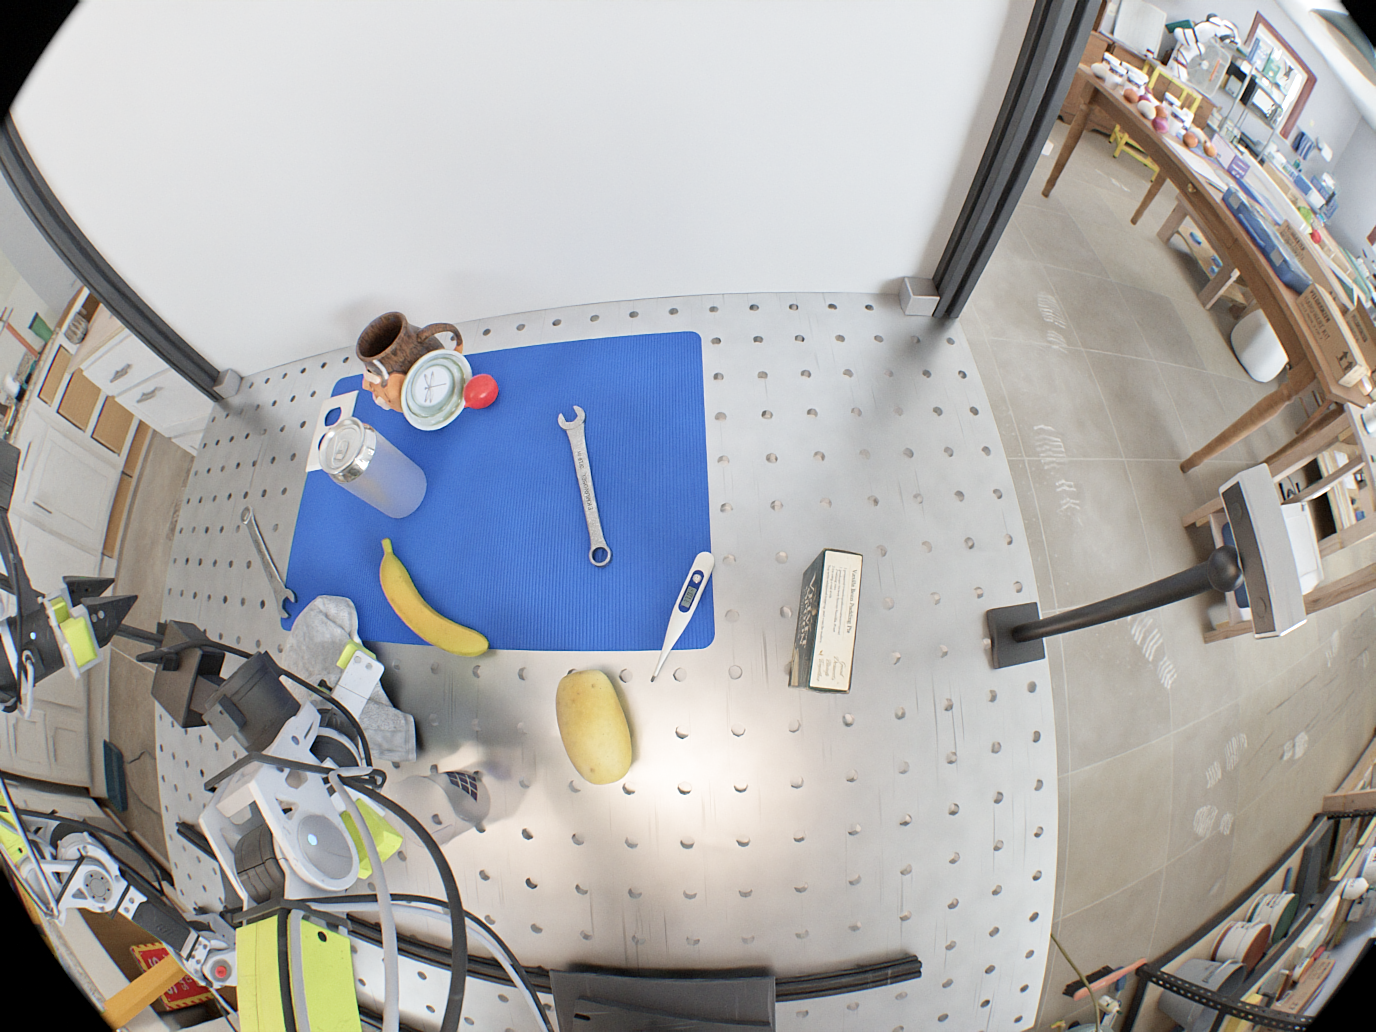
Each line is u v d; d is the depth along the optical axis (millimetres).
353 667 306
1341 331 451
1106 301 1537
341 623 413
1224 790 801
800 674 361
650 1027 260
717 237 502
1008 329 1457
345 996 92
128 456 1307
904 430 509
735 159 407
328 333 557
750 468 496
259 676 197
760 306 578
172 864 273
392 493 436
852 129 370
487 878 351
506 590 452
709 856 359
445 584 455
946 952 301
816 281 568
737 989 284
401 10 207
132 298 331
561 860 357
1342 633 881
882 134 372
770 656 427
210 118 204
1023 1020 242
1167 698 967
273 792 147
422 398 486
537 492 490
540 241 485
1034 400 1347
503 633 436
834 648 344
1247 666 951
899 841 355
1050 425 1312
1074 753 951
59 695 596
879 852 352
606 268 535
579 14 255
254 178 298
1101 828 853
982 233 434
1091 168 2019
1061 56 229
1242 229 716
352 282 483
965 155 380
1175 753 896
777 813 373
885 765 384
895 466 493
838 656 342
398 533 477
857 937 319
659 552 463
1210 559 181
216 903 268
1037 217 1735
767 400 526
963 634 425
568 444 510
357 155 328
